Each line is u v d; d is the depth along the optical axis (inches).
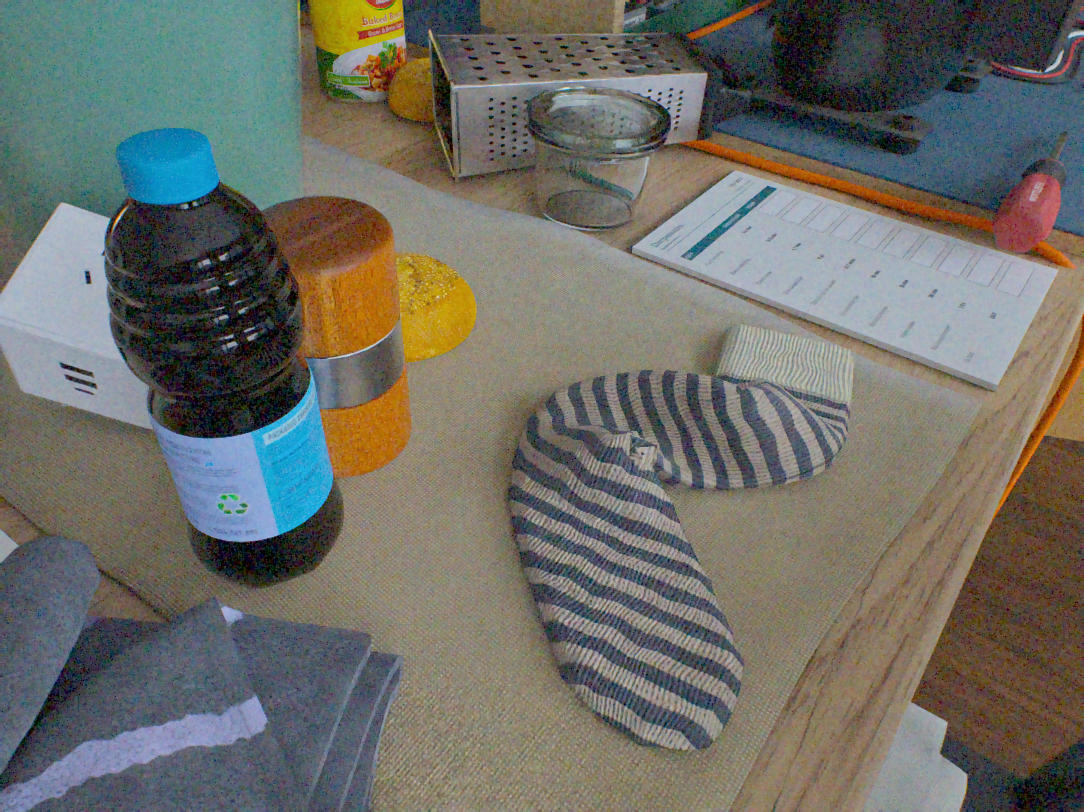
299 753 9.64
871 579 12.86
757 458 13.62
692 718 10.58
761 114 25.48
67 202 15.12
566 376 16.36
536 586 12.27
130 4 13.02
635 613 11.78
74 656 10.73
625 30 27.79
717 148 24.36
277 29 15.39
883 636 12.08
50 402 15.47
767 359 16.29
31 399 15.52
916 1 21.50
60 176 14.71
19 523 13.41
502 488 14.05
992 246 20.76
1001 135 24.57
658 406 14.45
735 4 33.51
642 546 12.67
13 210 15.72
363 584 12.46
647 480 12.76
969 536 13.56
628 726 10.65
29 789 8.36
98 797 8.30
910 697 11.40
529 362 16.68
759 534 13.34
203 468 10.55
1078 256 20.46
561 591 12.05
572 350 16.99
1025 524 52.93
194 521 11.54
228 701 9.77
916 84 23.33
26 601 10.11
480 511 13.64
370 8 25.38
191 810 8.47
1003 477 14.60
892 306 18.28
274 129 16.40
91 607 12.22
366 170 23.11
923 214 21.61
